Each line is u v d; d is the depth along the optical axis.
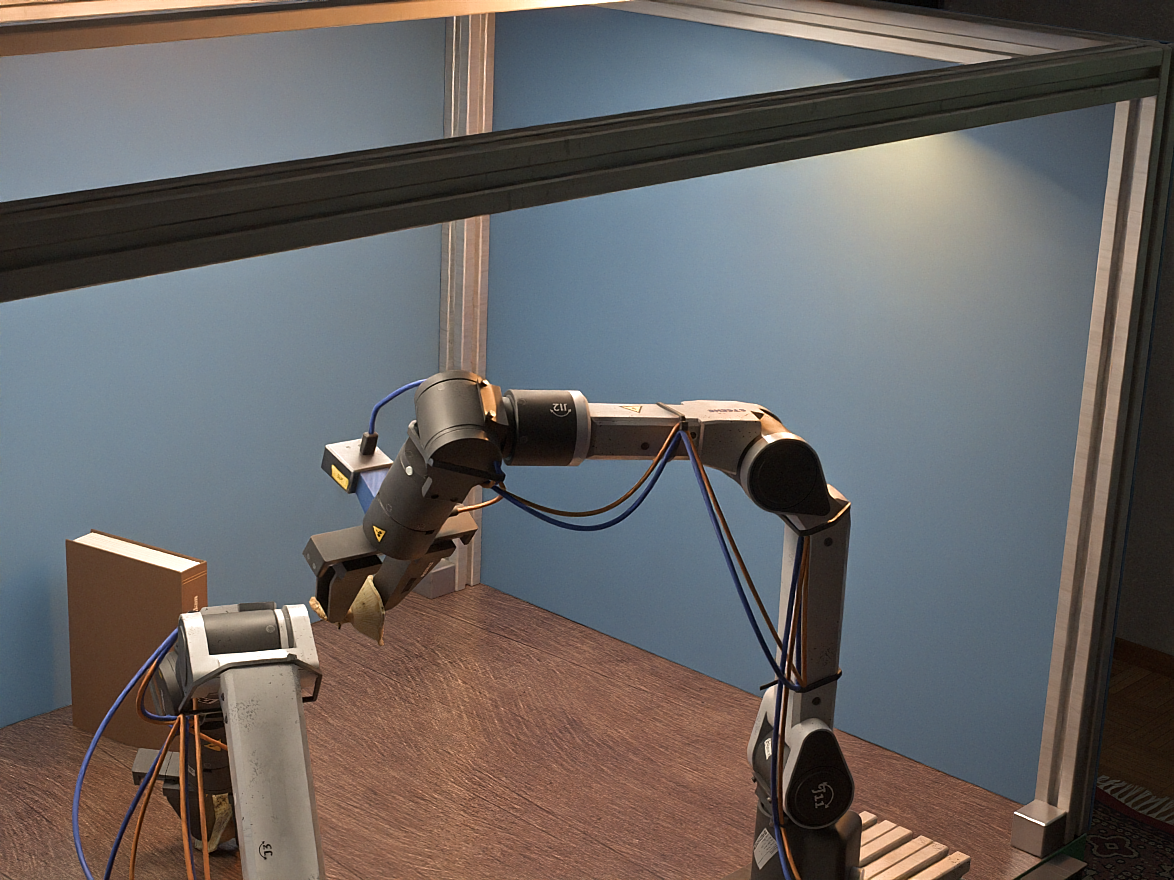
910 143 2.065
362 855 1.985
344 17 1.733
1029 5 4.336
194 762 1.867
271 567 2.419
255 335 2.320
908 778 2.178
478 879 1.953
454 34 2.406
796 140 1.478
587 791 2.123
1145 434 4.358
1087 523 1.979
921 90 1.573
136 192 1.117
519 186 1.290
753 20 2.114
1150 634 4.445
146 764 1.916
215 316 2.273
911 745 2.215
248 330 2.311
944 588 2.145
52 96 2.062
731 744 2.235
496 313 2.508
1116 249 1.896
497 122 2.443
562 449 1.629
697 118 1.396
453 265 2.492
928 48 1.982
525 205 1.297
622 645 2.465
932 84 1.581
